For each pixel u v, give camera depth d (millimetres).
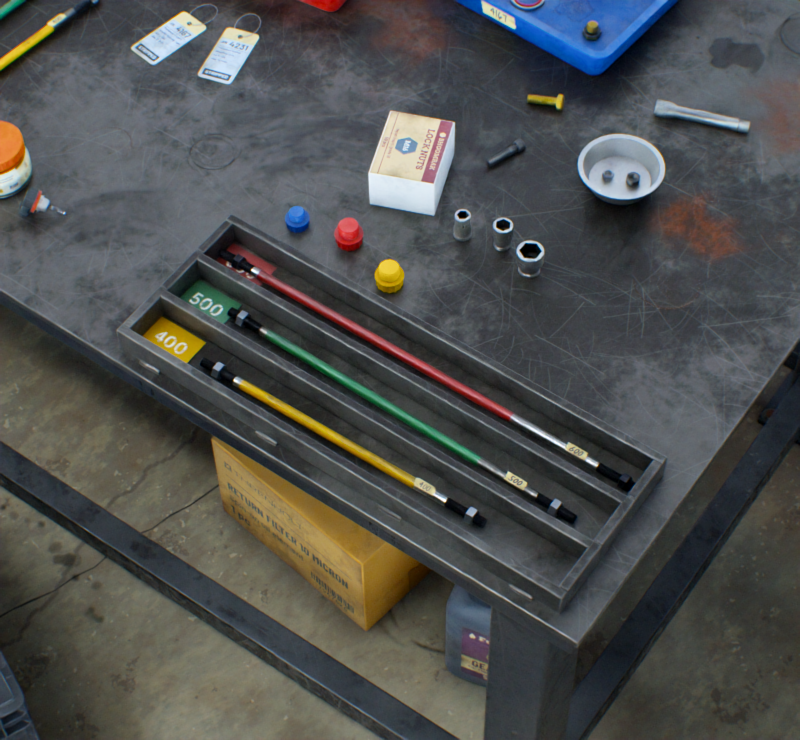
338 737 2909
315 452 2106
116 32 2555
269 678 2971
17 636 3023
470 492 2101
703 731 2901
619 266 2296
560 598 1988
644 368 2205
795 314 2247
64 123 2457
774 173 2380
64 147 2432
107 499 3174
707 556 2896
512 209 2353
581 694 2763
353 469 2088
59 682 2974
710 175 2380
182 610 3046
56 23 2547
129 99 2480
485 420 2123
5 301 2342
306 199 2370
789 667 2961
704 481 3170
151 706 2946
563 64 2501
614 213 2346
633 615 2838
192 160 2413
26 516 3157
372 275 2295
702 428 2153
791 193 2360
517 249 2266
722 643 2990
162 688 2964
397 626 3021
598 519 2085
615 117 2442
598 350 2222
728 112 2444
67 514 2965
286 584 3071
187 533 3132
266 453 2147
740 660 2971
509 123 2439
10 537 3134
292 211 2324
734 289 2271
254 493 2989
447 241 2324
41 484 2999
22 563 3104
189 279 2278
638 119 2439
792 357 3134
